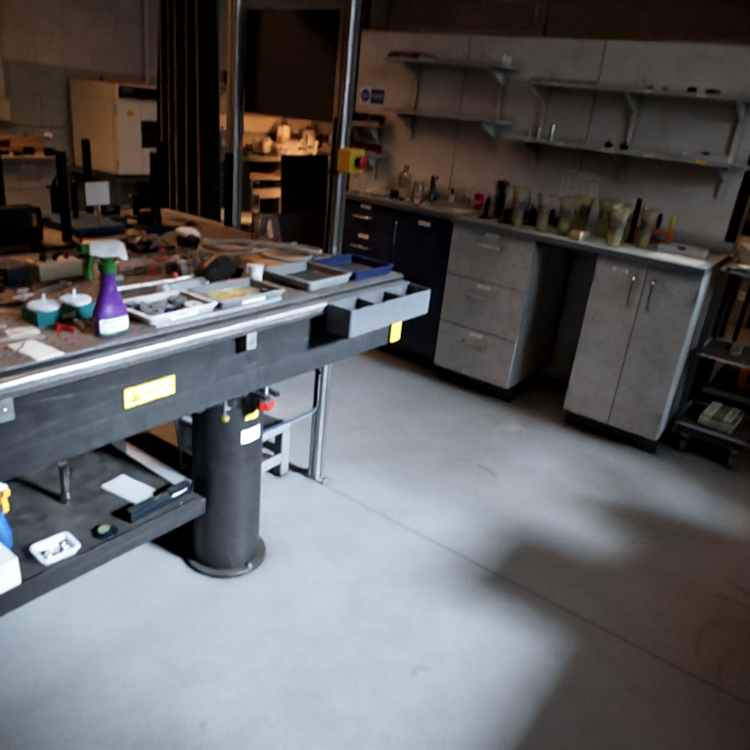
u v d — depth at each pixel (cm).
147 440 211.2
